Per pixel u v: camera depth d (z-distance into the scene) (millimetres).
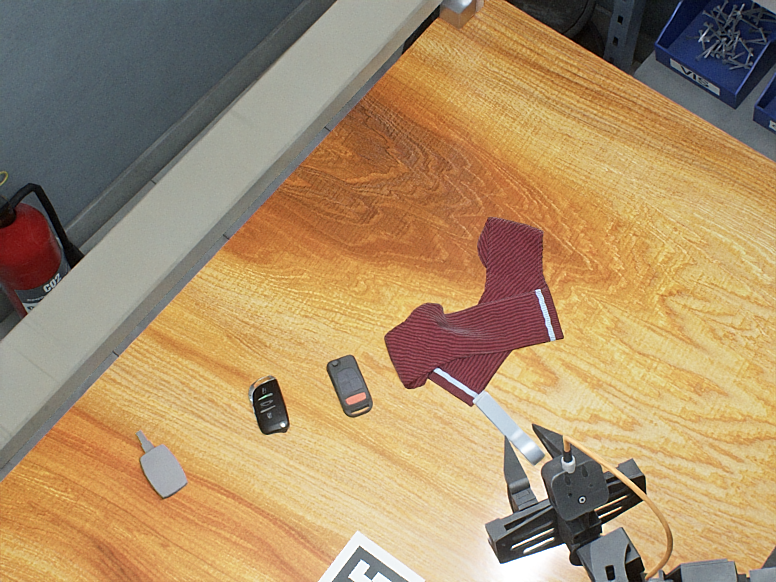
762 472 1632
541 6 2314
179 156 2688
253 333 1723
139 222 632
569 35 2293
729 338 1710
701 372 1690
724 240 1772
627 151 1835
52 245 2185
